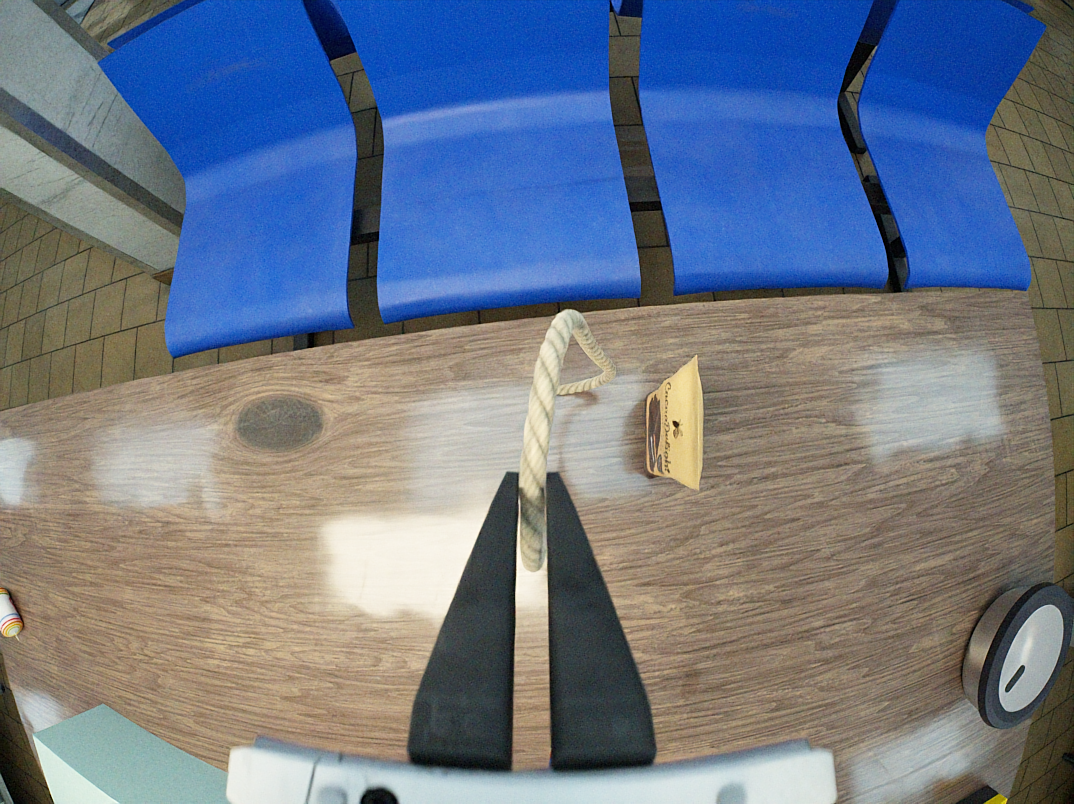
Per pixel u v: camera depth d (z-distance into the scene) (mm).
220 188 934
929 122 836
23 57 439
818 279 836
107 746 373
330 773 72
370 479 469
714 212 848
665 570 443
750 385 458
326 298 866
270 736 442
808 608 428
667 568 443
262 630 457
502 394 471
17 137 520
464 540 457
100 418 501
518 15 711
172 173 1021
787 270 830
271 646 455
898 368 449
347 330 1321
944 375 444
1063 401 1147
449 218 880
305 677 449
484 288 857
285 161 921
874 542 430
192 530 475
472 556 133
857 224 826
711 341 465
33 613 478
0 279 1513
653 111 880
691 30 737
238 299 883
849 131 1276
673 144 876
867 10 613
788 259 827
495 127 903
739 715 419
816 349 457
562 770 87
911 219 822
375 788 71
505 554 134
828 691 414
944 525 425
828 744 404
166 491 483
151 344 1369
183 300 894
